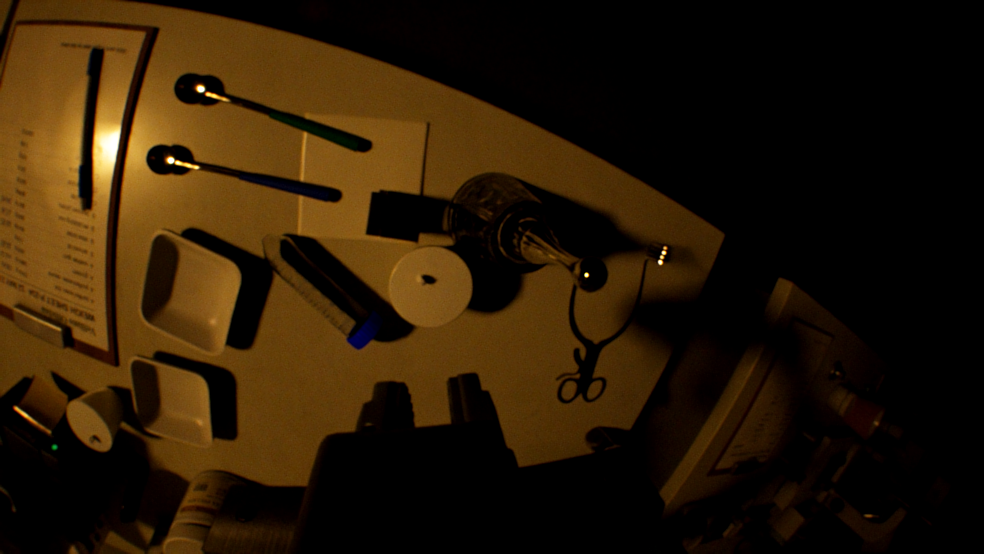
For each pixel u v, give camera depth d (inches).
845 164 66.66
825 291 78.00
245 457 12.69
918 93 72.80
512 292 13.46
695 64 48.84
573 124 47.42
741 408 20.49
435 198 11.71
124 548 12.26
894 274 94.89
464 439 2.18
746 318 20.81
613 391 16.42
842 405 23.92
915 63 55.79
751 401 20.52
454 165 11.53
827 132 61.64
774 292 19.29
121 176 8.39
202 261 10.12
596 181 12.95
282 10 33.30
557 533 2.32
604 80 46.40
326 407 12.97
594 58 45.04
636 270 14.62
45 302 8.13
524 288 13.54
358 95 10.06
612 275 14.38
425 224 11.89
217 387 11.54
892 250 88.87
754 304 20.48
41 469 6.86
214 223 9.95
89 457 9.35
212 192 9.64
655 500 2.50
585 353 15.24
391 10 36.95
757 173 58.72
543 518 2.46
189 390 11.21
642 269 14.66
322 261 11.35
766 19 49.16
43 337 8.09
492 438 2.19
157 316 9.68
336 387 12.83
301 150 10.11
